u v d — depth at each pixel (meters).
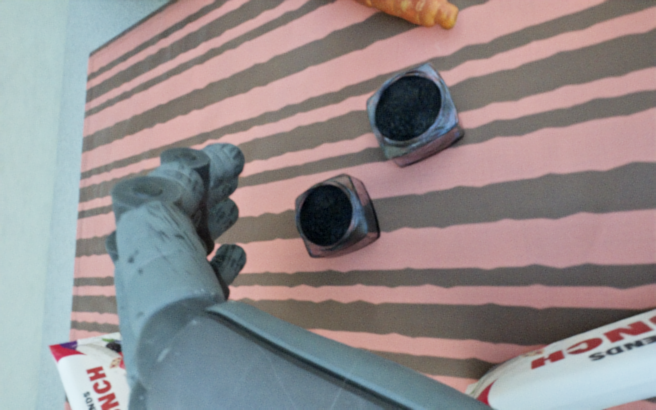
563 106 0.128
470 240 0.140
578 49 0.128
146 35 0.281
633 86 0.118
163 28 0.269
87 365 0.217
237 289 0.201
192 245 0.063
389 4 0.155
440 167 0.149
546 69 0.132
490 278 0.135
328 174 0.178
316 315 0.173
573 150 0.125
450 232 0.144
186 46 0.251
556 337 0.122
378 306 0.157
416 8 0.147
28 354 0.316
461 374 0.136
